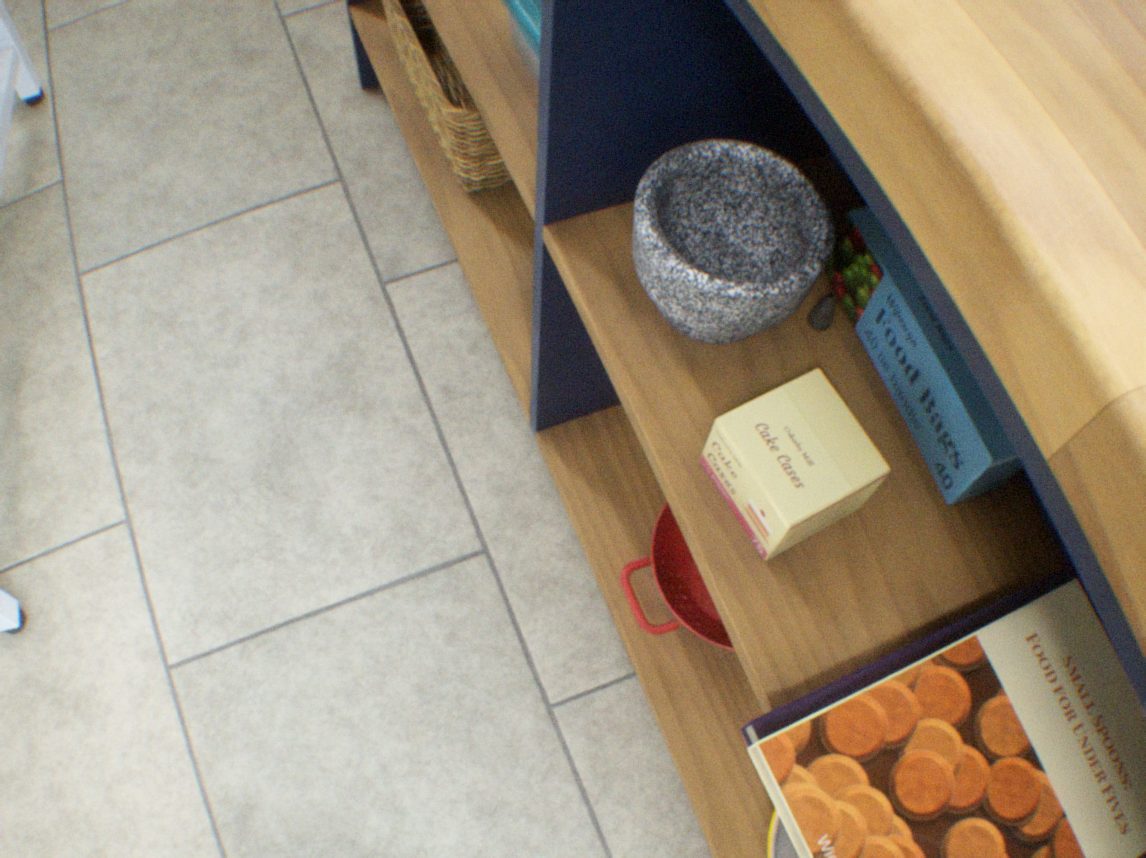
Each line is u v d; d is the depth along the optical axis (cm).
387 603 111.7
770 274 64.5
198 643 109.3
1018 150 21.1
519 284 105.1
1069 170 21.0
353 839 103.9
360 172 129.1
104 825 102.7
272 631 110.1
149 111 131.9
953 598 61.5
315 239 125.6
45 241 124.4
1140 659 24.7
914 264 28.6
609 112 59.0
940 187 22.2
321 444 116.9
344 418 118.1
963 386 58.0
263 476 115.4
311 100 133.2
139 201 126.7
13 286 122.1
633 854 105.0
